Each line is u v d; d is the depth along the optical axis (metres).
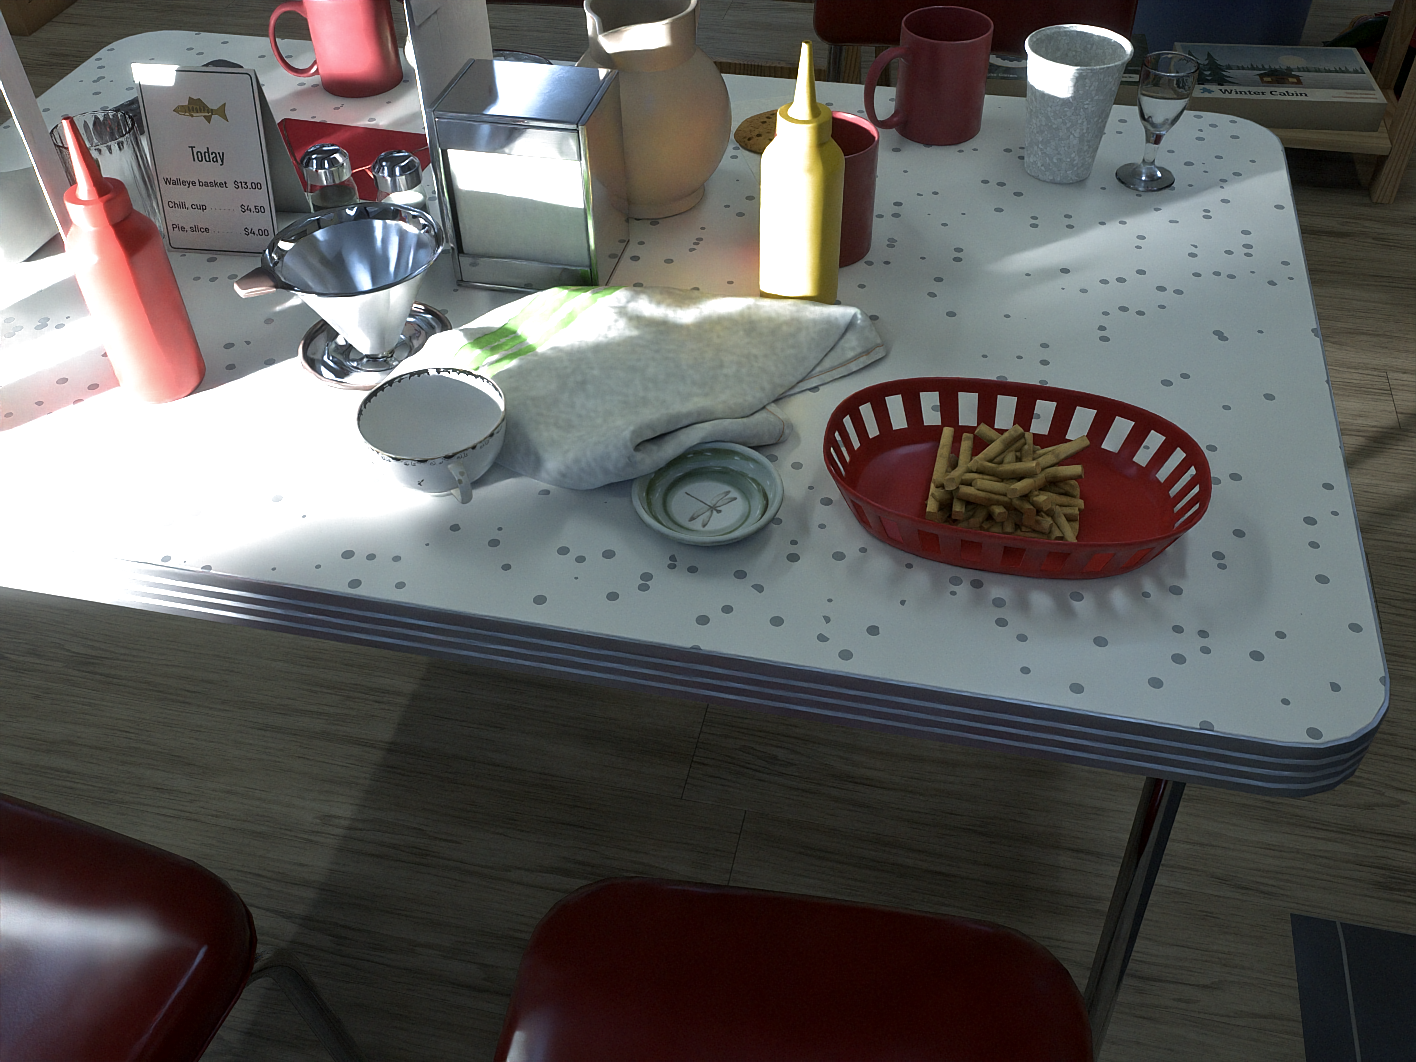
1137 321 0.990
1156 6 2.938
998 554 0.775
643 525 0.836
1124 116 1.234
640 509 0.812
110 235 0.854
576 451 0.836
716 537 0.793
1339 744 0.702
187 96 1.024
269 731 1.665
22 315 1.026
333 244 0.959
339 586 0.802
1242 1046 1.343
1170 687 0.731
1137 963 1.412
